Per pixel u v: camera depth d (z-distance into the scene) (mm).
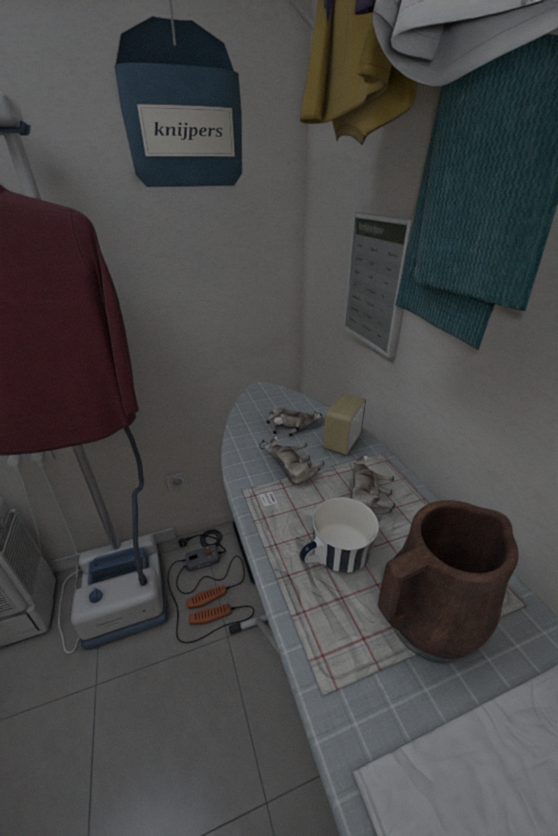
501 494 655
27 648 1313
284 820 952
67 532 1494
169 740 1091
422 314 561
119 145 932
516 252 379
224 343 1302
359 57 549
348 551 517
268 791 998
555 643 473
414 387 825
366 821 344
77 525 1493
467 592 371
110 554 1396
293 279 1267
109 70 857
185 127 623
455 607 386
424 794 356
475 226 423
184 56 633
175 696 1184
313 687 435
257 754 1062
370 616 503
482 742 388
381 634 483
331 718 410
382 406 962
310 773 1027
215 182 689
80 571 1570
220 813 964
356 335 975
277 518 651
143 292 1128
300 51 957
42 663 1271
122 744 1085
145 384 1282
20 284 839
